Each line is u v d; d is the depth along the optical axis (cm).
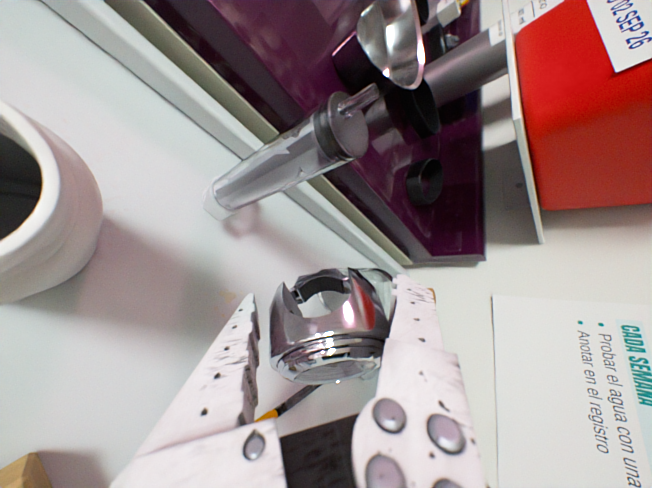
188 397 6.1
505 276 24.3
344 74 17.2
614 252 19.9
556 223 23.5
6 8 9.7
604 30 14.1
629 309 17.9
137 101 12.6
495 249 26.1
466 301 25.6
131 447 11.0
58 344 9.7
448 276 28.1
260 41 12.6
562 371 18.6
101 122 11.4
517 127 14.1
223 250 15.0
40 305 9.5
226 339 8.0
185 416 5.6
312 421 18.7
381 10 23.3
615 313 18.3
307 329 8.0
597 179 17.1
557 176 17.9
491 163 31.3
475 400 21.3
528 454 17.8
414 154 26.5
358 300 8.8
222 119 13.8
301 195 18.5
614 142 14.6
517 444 18.4
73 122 10.7
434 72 30.3
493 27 26.1
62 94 10.6
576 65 14.4
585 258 20.9
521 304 22.1
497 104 35.2
